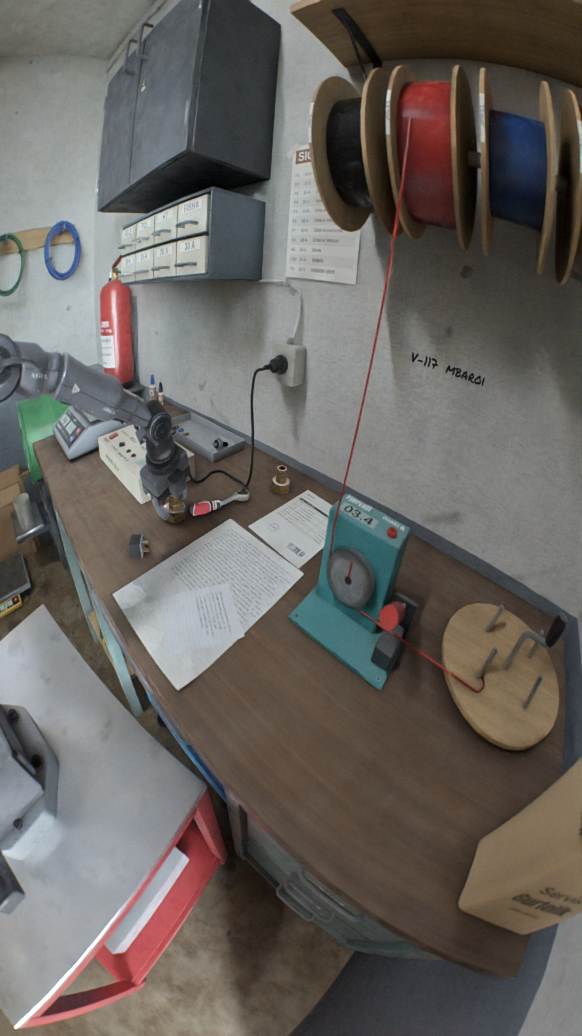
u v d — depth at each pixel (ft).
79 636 4.475
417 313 1.850
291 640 1.544
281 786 0.994
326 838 0.838
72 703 1.497
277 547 2.089
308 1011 1.106
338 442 2.590
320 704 1.279
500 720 1.033
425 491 2.170
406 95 0.819
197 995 1.181
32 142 2.998
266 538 2.152
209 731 1.144
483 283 1.484
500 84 0.837
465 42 0.742
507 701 1.099
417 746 1.101
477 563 1.995
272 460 3.058
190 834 2.335
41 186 3.588
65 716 1.419
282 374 2.568
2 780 0.714
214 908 2.019
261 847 1.759
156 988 1.140
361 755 1.092
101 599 1.606
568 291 1.104
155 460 1.828
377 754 1.091
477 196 1.303
